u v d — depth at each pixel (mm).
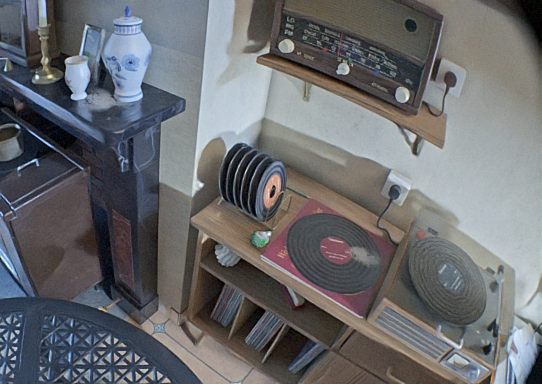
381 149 979
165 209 1230
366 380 834
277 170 974
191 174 1057
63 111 866
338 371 902
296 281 866
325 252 926
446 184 855
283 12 791
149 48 823
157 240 1348
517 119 591
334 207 1088
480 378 536
